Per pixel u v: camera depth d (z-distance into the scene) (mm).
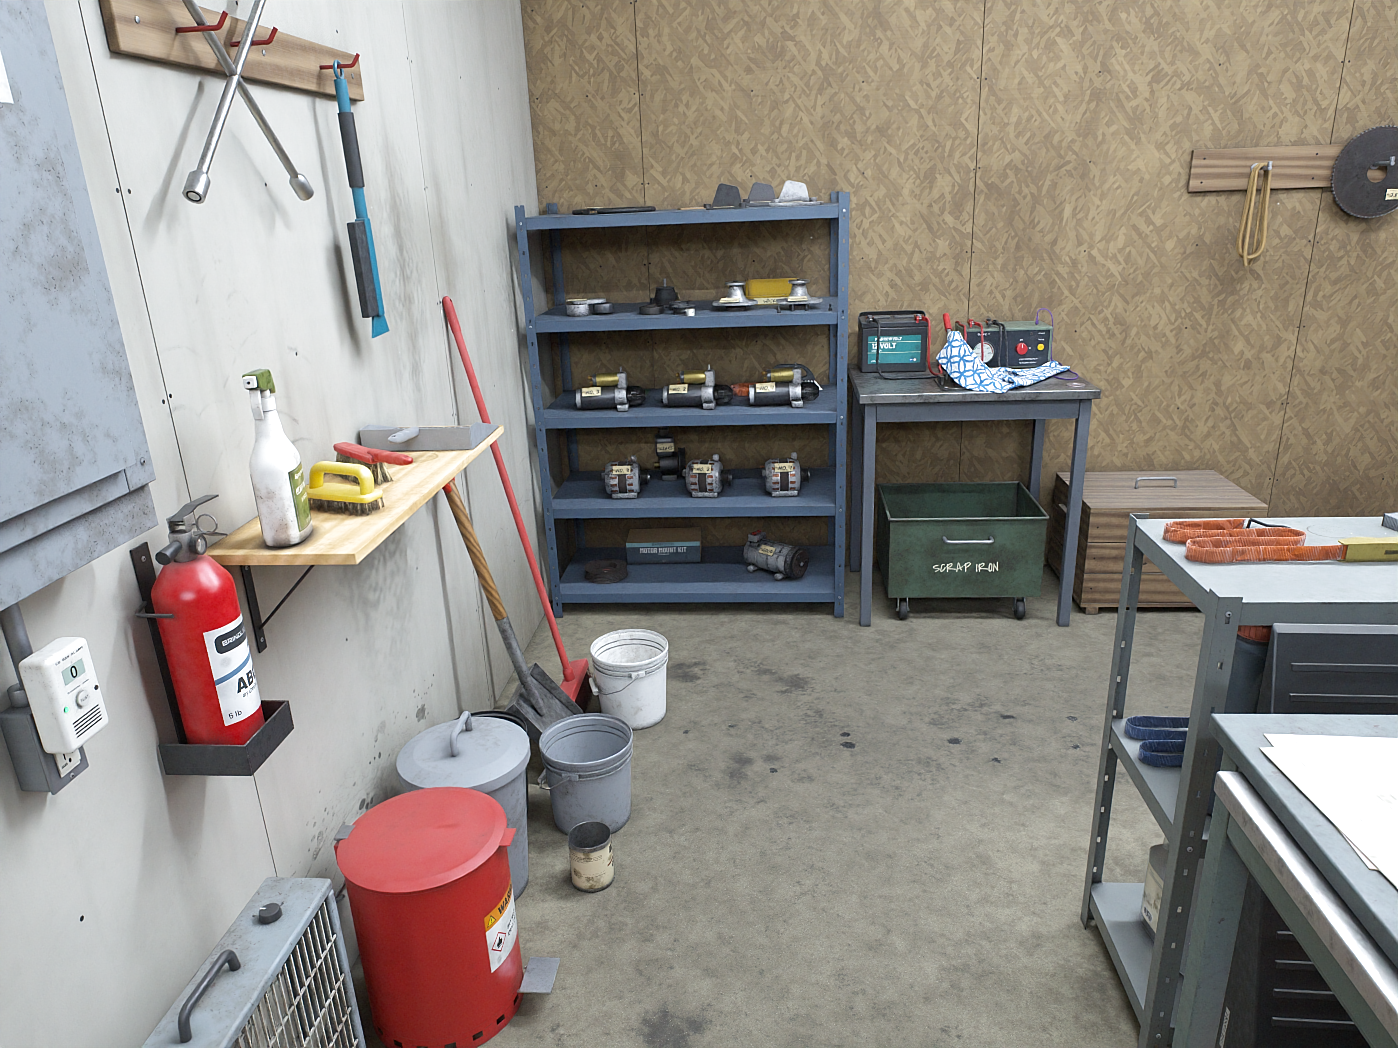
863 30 3333
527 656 3349
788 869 2249
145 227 1368
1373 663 1352
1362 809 884
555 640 2896
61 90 1059
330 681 1919
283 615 1740
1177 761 1720
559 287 3715
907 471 3856
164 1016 1256
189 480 1466
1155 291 3544
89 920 1243
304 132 1833
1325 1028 1403
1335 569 1494
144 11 1340
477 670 2848
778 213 3087
